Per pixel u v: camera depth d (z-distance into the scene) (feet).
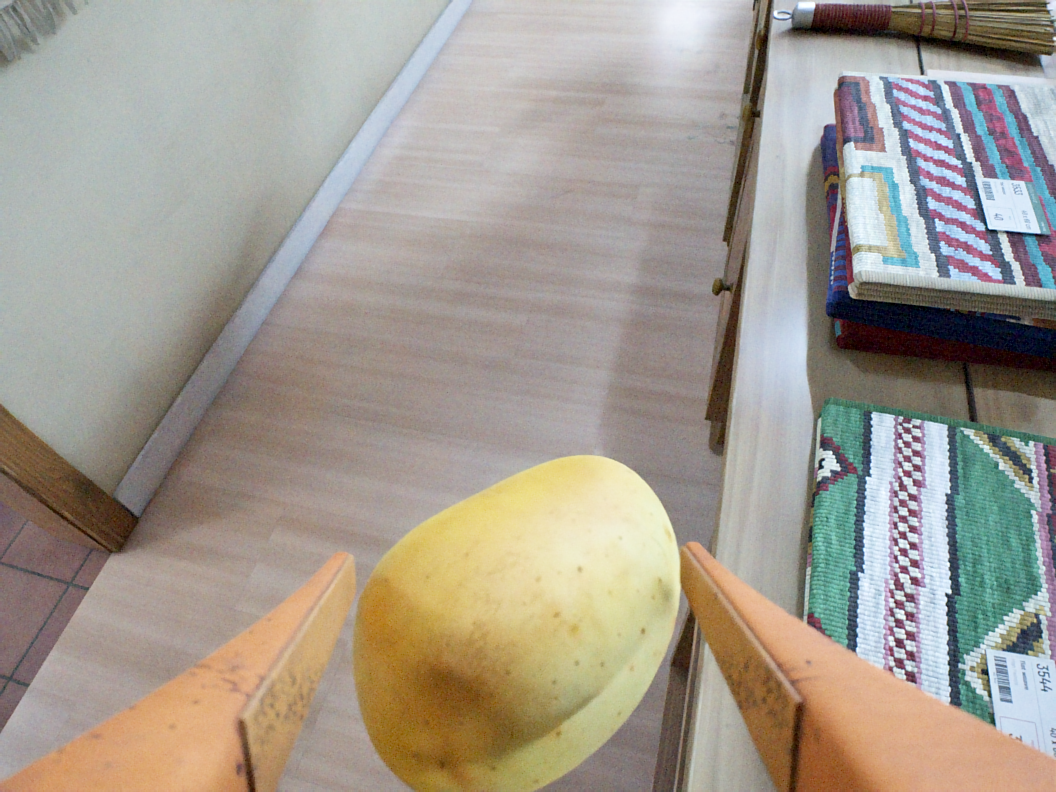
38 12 3.516
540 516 0.520
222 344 5.395
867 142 1.916
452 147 7.180
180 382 5.067
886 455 1.520
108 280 4.274
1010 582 1.330
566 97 7.567
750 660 0.376
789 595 1.433
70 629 4.365
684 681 3.563
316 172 6.355
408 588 0.486
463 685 0.450
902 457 1.513
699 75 7.613
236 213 5.360
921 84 2.069
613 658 0.475
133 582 4.528
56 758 0.277
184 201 4.795
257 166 5.510
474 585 0.469
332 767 3.759
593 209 6.383
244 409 5.326
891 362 1.765
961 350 1.720
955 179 1.794
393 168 7.049
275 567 4.508
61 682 4.163
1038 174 1.782
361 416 5.186
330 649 0.458
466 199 6.636
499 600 0.461
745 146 4.863
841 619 1.312
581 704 0.461
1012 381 1.698
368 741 3.824
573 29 8.492
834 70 2.604
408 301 5.873
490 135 7.251
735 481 1.603
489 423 5.046
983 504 1.432
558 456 4.827
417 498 4.725
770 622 0.390
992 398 1.673
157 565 4.588
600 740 0.491
